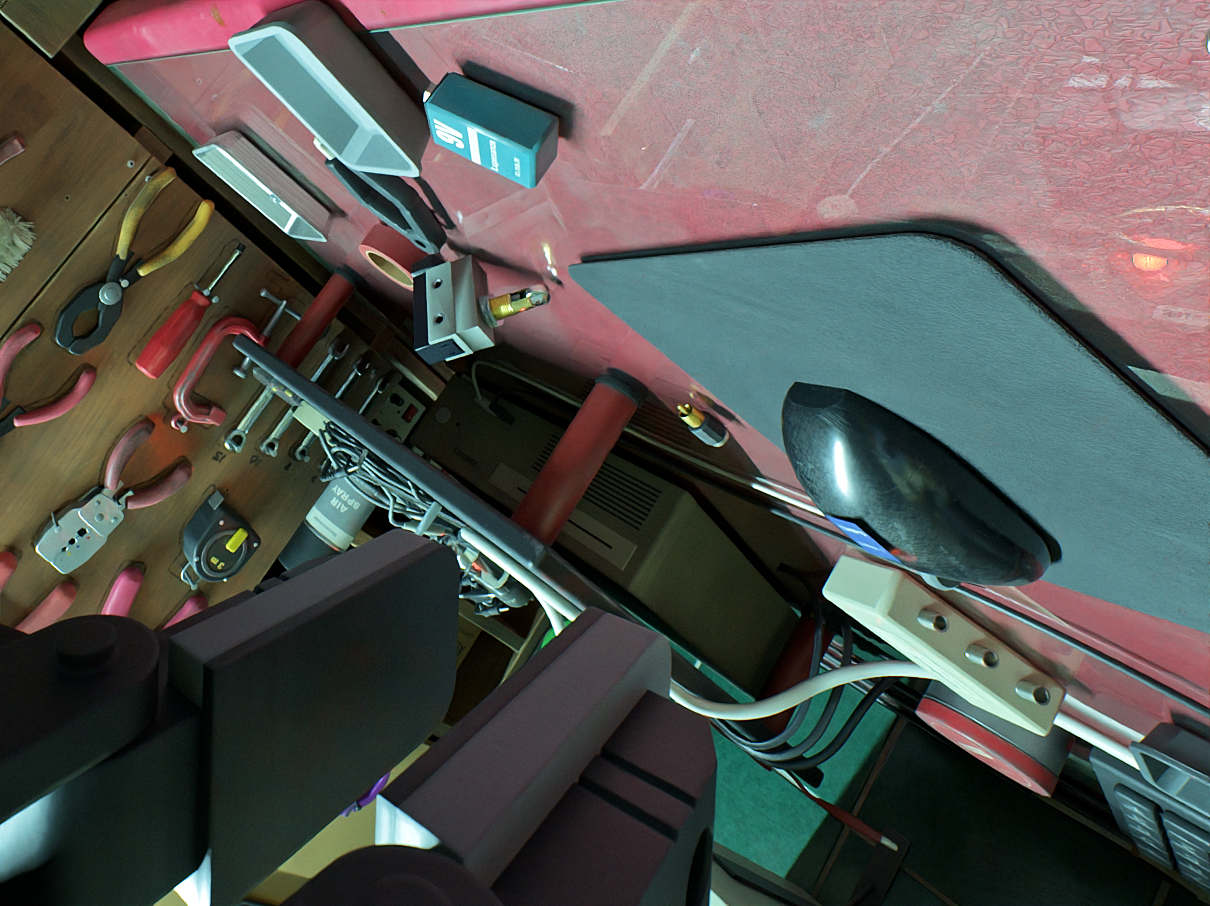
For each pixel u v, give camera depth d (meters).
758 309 0.260
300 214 0.539
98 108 0.641
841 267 0.210
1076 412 0.197
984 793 0.750
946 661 0.394
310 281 0.842
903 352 0.225
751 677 0.661
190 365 0.714
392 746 0.078
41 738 0.051
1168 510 0.207
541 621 1.112
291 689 0.067
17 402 0.651
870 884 0.756
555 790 0.052
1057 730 0.453
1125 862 0.671
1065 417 0.202
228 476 0.772
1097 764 0.435
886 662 0.481
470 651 1.152
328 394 0.575
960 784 0.764
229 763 0.061
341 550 0.745
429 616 0.082
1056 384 0.193
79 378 0.669
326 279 0.817
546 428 0.670
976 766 0.765
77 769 0.053
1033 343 0.186
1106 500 0.222
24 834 0.056
